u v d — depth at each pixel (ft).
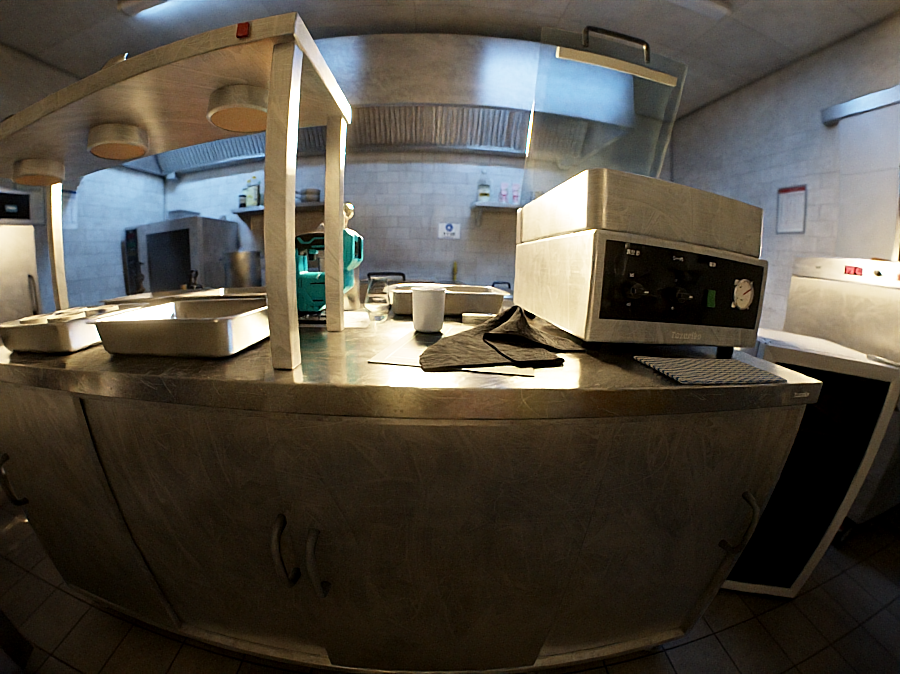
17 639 1.184
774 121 4.548
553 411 1.217
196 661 1.920
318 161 8.619
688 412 1.232
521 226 2.901
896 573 1.756
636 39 1.865
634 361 1.567
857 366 1.646
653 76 1.948
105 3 2.846
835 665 1.300
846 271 2.659
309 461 1.353
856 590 1.848
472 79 5.449
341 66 5.332
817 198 3.983
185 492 1.503
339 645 1.762
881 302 2.189
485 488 1.391
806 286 3.356
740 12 3.088
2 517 2.501
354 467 1.359
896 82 1.905
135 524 1.598
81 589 1.827
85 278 6.077
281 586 1.685
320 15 4.810
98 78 0.889
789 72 3.766
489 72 5.402
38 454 1.405
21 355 1.330
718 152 6.495
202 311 2.067
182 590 1.763
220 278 8.416
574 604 1.750
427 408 1.209
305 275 2.274
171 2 3.448
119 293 7.324
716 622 2.214
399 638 1.722
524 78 5.425
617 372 1.385
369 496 1.400
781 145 4.546
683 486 1.511
